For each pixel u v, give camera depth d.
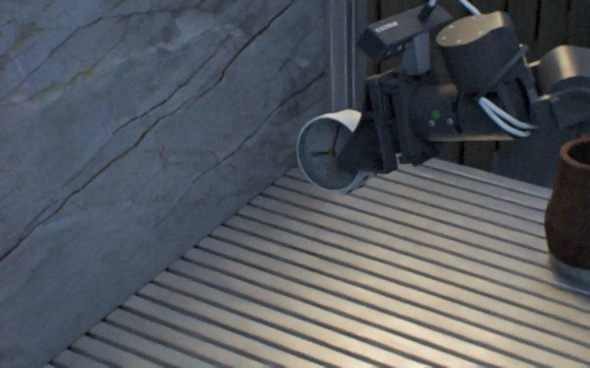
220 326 1.648
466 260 1.753
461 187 1.930
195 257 1.778
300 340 1.606
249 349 1.593
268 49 1.840
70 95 1.487
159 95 1.638
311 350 1.588
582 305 1.657
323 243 1.811
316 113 2.017
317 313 1.655
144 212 1.677
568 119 1.174
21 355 1.536
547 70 1.195
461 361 1.562
